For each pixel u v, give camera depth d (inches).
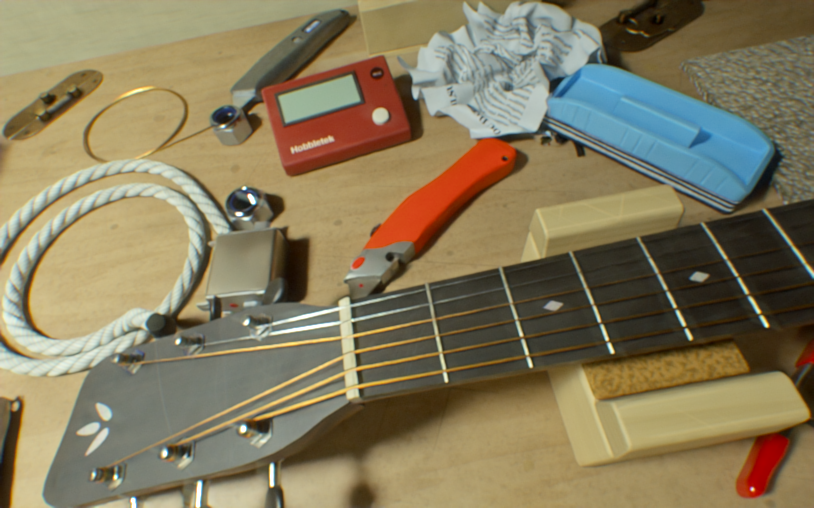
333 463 9.51
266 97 13.85
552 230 8.15
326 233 12.64
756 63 13.74
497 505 8.77
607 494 8.65
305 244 12.53
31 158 15.82
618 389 7.20
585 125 12.33
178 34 19.00
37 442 10.49
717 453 8.79
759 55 13.90
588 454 8.05
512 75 14.99
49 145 16.08
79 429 9.03
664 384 7.18
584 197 12.26
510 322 6.98
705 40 14.93
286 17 19.07
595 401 7.39
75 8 17.49
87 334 11.85
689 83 14.01
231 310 11.42
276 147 14.67
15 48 18.47
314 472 9.46
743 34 14.87
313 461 9.58
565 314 6.91
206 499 8.06
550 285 7.19
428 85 14.50
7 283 12.49
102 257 13.14
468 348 6.77
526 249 9.65
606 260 7.27
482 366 6.72
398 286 11.51
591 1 16.75
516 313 7.00
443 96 14.15
